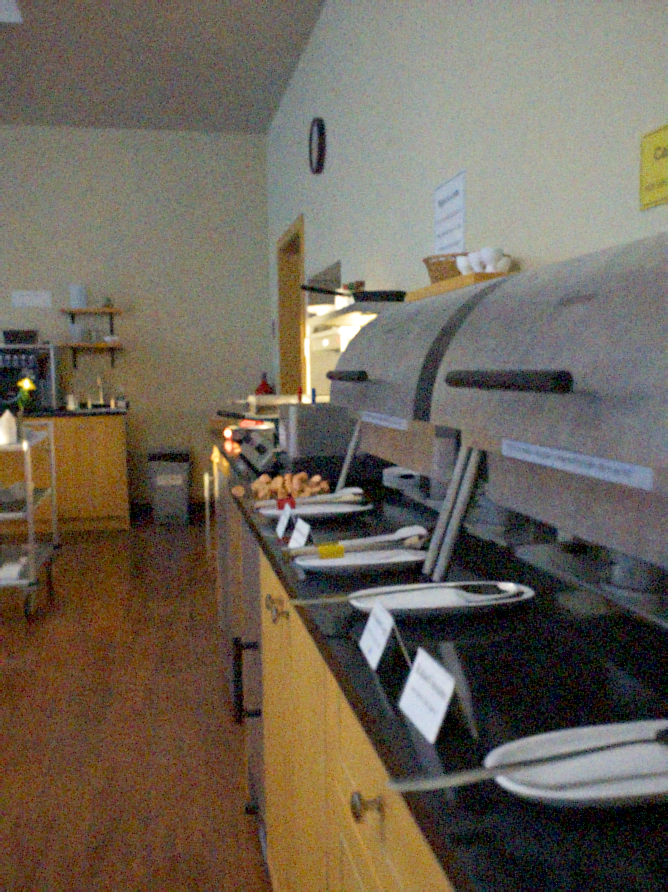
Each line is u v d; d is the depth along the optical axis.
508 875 0.502
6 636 3.916
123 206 6.906
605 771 0.615
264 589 1.789
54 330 6.890
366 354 1.526
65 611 4.310
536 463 0.910
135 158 6.891
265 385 7.008
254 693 2.089
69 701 3.132
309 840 1.295
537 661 0.864
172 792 2.446
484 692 0.784
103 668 3.475
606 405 0.670
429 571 1.175
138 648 3.719
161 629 3.987
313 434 2.125
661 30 1.569
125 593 4.642
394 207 3.360
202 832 2.232
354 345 1.672
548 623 0.991
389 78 3.370
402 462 1.430
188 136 6.954
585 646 0.908
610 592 0.970
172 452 6.707
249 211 7.100
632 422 0.630
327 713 1.110
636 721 0.716
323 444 2.132
